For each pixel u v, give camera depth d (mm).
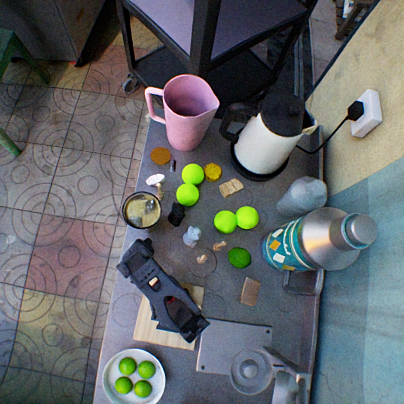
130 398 635
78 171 1544
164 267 728
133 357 662
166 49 1576
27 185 1499
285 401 372
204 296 717
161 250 738
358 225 423
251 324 700
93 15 1576
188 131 698
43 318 1331
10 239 1416
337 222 460
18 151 1524
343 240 440
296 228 547
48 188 1505
